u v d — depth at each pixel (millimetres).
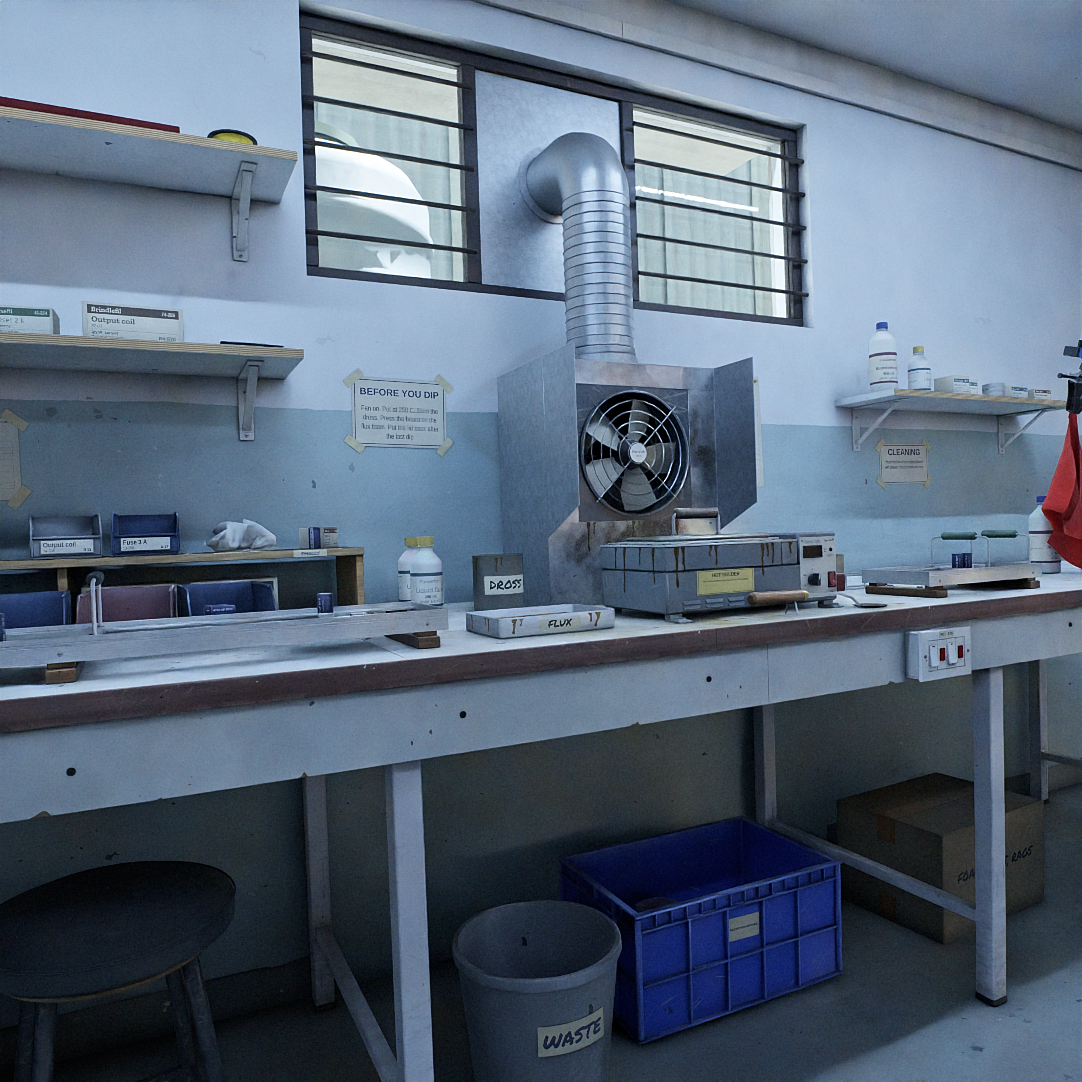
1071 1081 1354
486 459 1880
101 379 1535
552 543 1641
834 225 2356
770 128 2303
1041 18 2205
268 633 1035
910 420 2494
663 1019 1523
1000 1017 1542
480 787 1874
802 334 2301
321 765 991
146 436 1570
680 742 2119
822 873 1682
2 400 1465
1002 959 1584
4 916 1004
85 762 879
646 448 1765
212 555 1432
